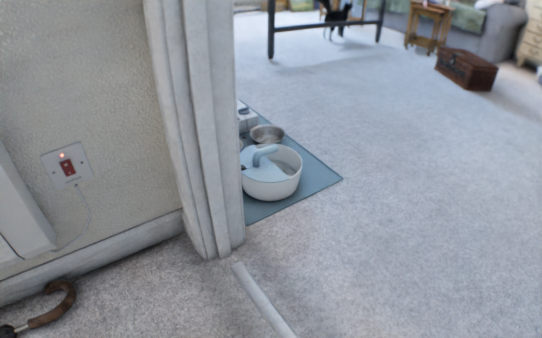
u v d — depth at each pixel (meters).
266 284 0.647
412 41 2.345
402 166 1.020
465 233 0.764
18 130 0.410
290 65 1.860
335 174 0.972
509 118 1.418
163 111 0.467
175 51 0.394
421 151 1.103
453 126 1.289
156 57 0.403
